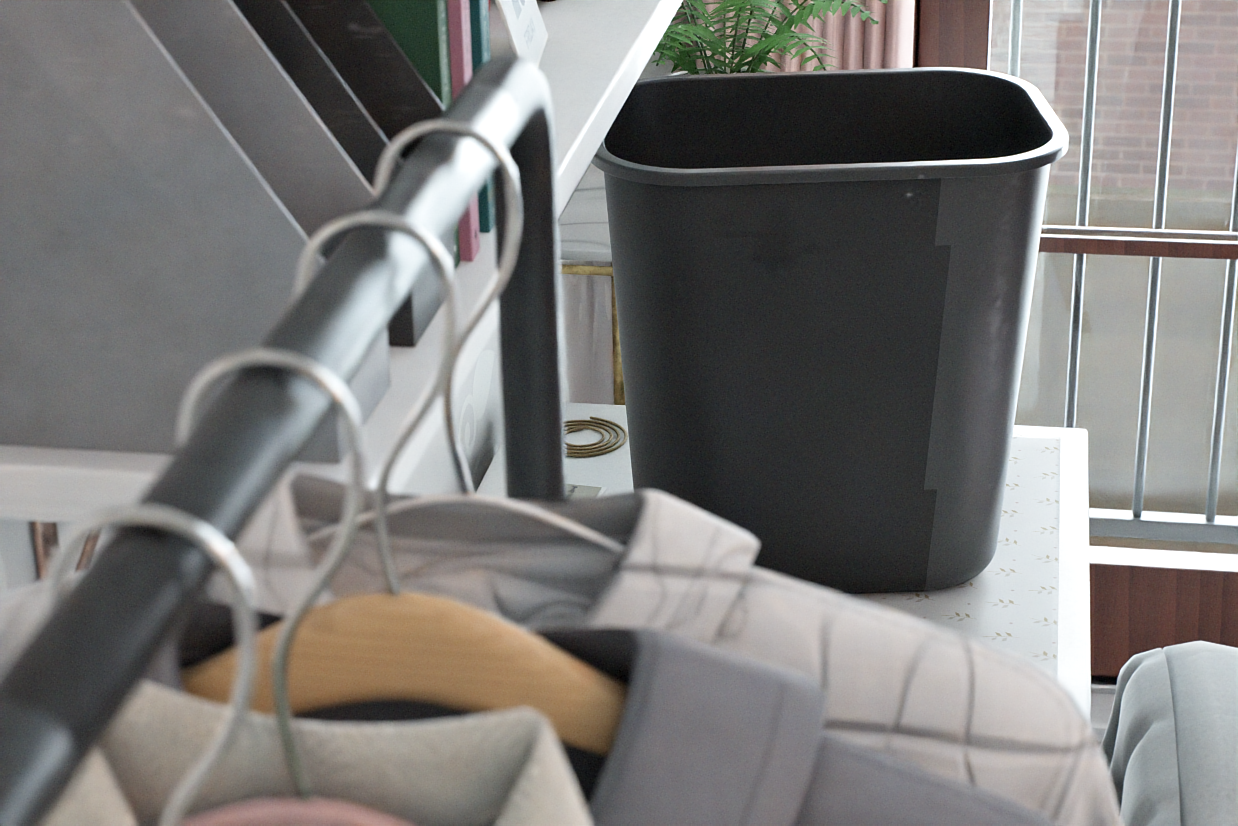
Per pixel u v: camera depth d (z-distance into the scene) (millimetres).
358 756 668
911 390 1896
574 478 2212
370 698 773
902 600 1988
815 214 1824
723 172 1795
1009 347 1902
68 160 1052
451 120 808
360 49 1247
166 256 1063
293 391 613
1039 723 827
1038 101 1938
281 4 1152
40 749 462
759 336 1869
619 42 1722
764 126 2035
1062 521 2113
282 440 597
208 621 785
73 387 1097
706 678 746
